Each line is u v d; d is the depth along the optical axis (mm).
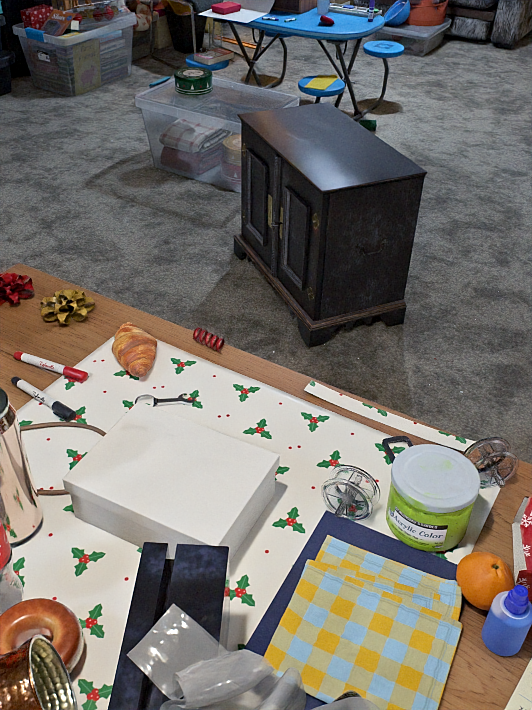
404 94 4227
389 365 2275
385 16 4857
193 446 839
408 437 949
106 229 2907
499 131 3815
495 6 5028
